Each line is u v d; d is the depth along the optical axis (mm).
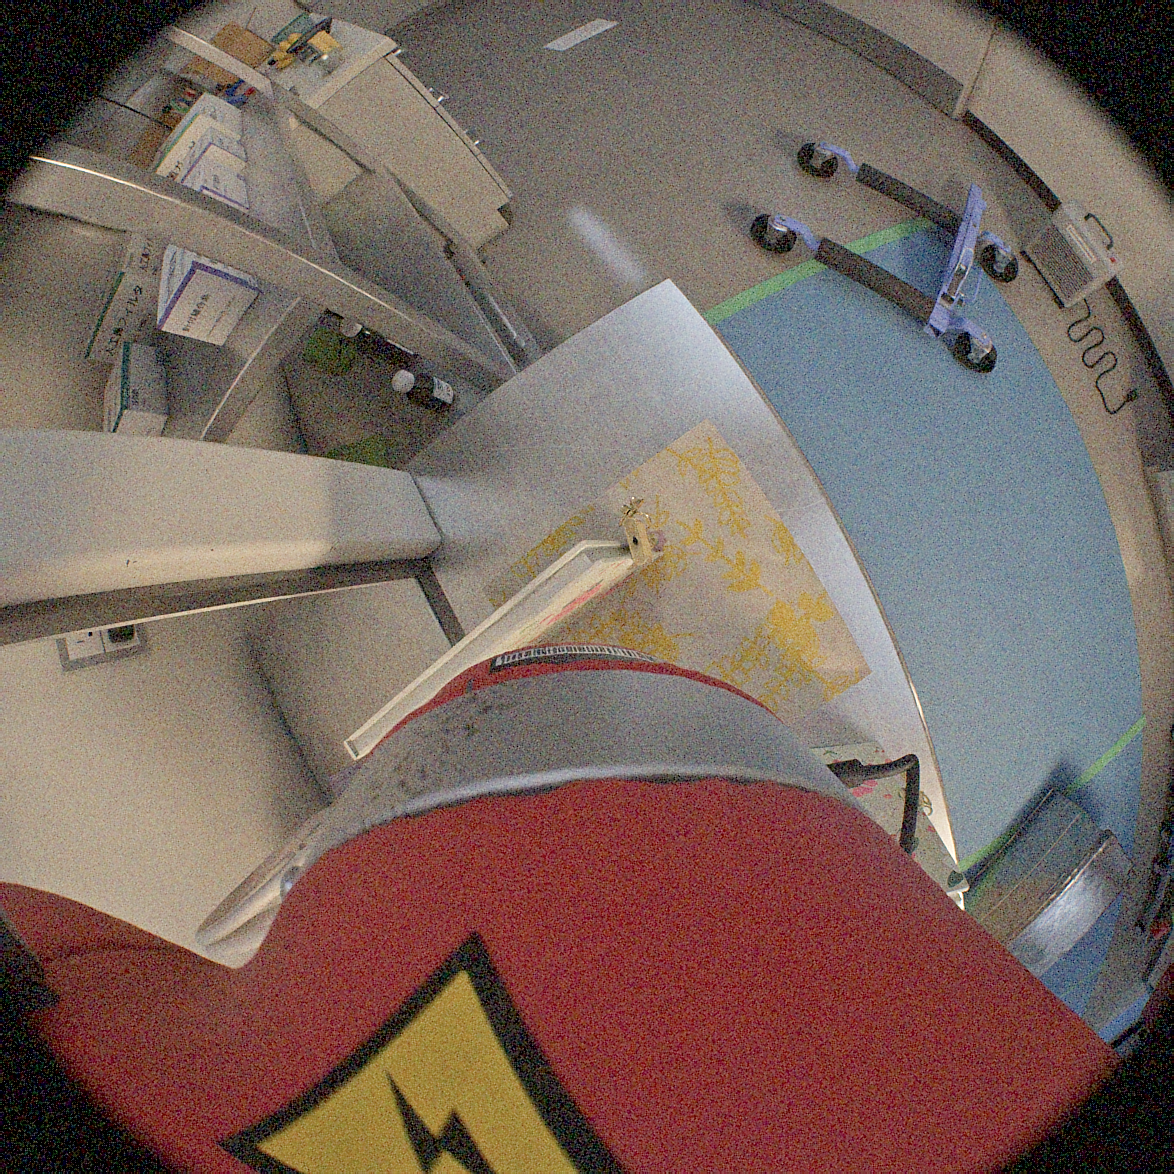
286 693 449
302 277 211
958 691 902
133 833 229
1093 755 733
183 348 287
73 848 159
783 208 868
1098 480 675
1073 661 763
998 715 864
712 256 956
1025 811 833
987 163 559
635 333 294
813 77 685
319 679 425
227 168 224
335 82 366
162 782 287
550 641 339
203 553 157
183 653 376
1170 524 494
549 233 1070
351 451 669
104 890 167
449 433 346
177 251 185
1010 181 545
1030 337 694
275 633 442
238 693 426
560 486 324
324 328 670
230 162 234
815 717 289
